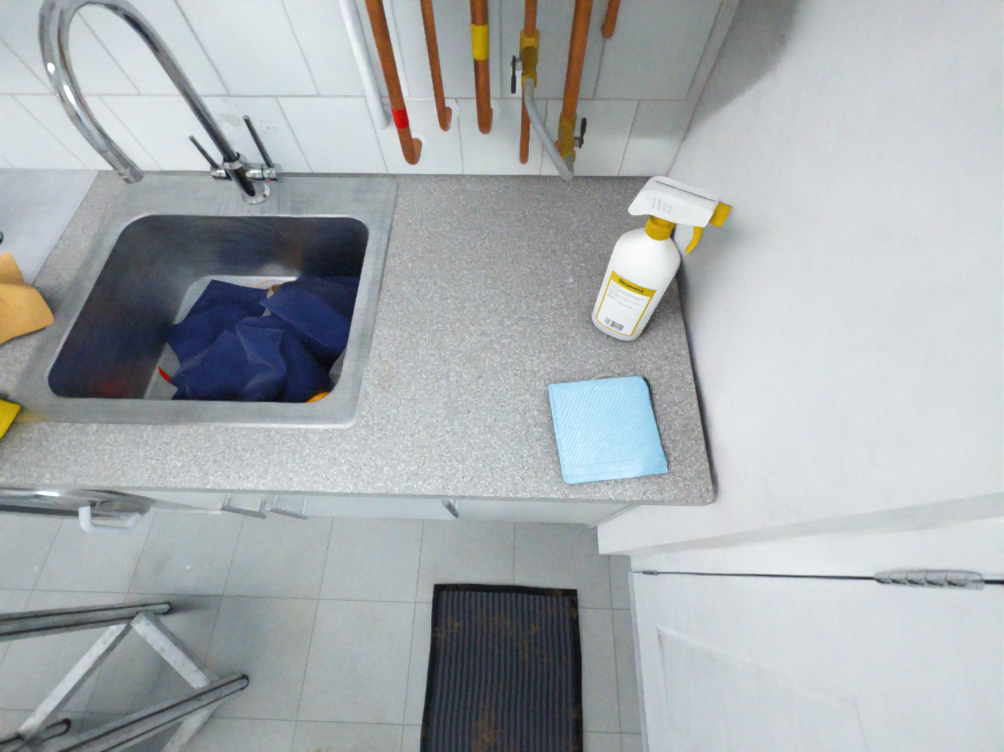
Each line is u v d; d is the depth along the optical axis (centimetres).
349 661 126.5
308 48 63.9
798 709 58.4
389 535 141.0
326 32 61.9
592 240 76.6
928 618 40.4
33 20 61.6
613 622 130.0
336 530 141.8
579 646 126.7
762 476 50.4
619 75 66.1
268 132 76.6
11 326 69.8
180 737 108.4
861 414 36.4
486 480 59.2
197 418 62.9
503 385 65.1
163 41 58.1
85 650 128.3
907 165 32.7
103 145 50.2
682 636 97.0
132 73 67.9
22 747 107.9
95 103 72.6
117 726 83.8
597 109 71.1
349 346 67.8
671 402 63.7
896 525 43.2
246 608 132.6
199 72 67.5
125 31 62.5
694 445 60.9
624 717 120.4
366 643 128.4
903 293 32.8
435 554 138.4
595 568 136.3
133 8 53.4
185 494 94.0
